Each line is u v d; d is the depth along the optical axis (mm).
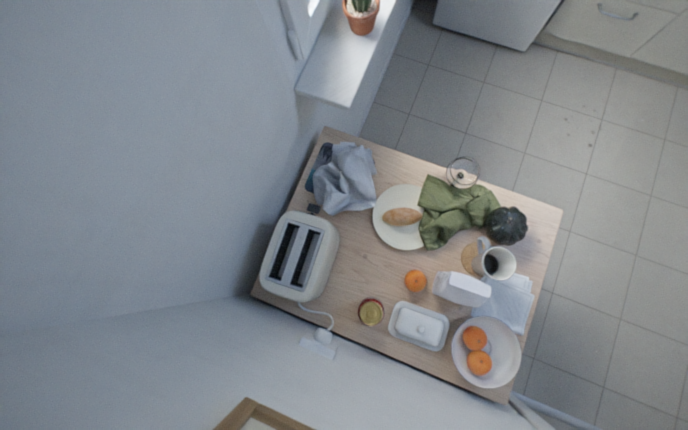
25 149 306
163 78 428
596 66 1859
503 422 774
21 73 282
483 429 667
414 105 1872
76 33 312
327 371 637
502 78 1875
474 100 1859
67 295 409
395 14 1656
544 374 1570
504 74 1880
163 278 589
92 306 454
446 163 1796
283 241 844
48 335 381
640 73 1833
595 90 1832
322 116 1126
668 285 1617
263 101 700
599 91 1830
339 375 642
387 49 1790
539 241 967
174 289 636
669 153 1743
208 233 682
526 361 1585
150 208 492
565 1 1551
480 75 1886
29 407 270
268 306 992
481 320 902
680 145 1748
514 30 1743
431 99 1873
